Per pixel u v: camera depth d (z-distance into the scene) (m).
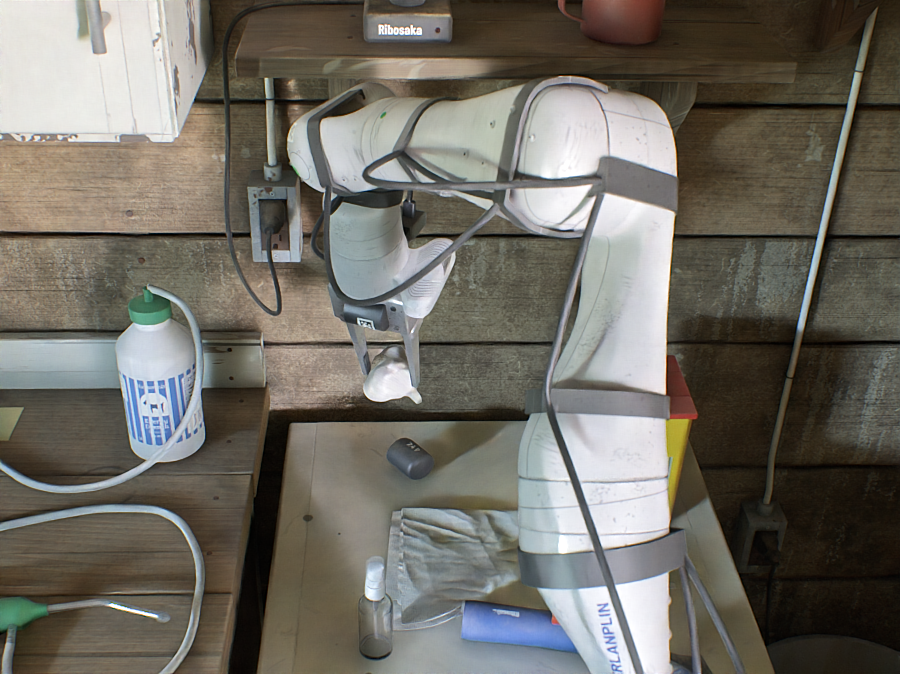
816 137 1.384
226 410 1.472
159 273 1.447
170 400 1.328
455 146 0.721
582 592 0.646
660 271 0.677
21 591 1.188
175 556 1.239
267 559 1.717
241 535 1.272
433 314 1.499
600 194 0.642
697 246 1.462
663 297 0.678
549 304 1.499
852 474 1.680
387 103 0.852
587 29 1.160
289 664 1.178
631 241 0.688
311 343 1.632
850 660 1.733
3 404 1.470
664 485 0.666
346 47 1.119
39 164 1.358
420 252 1.070
